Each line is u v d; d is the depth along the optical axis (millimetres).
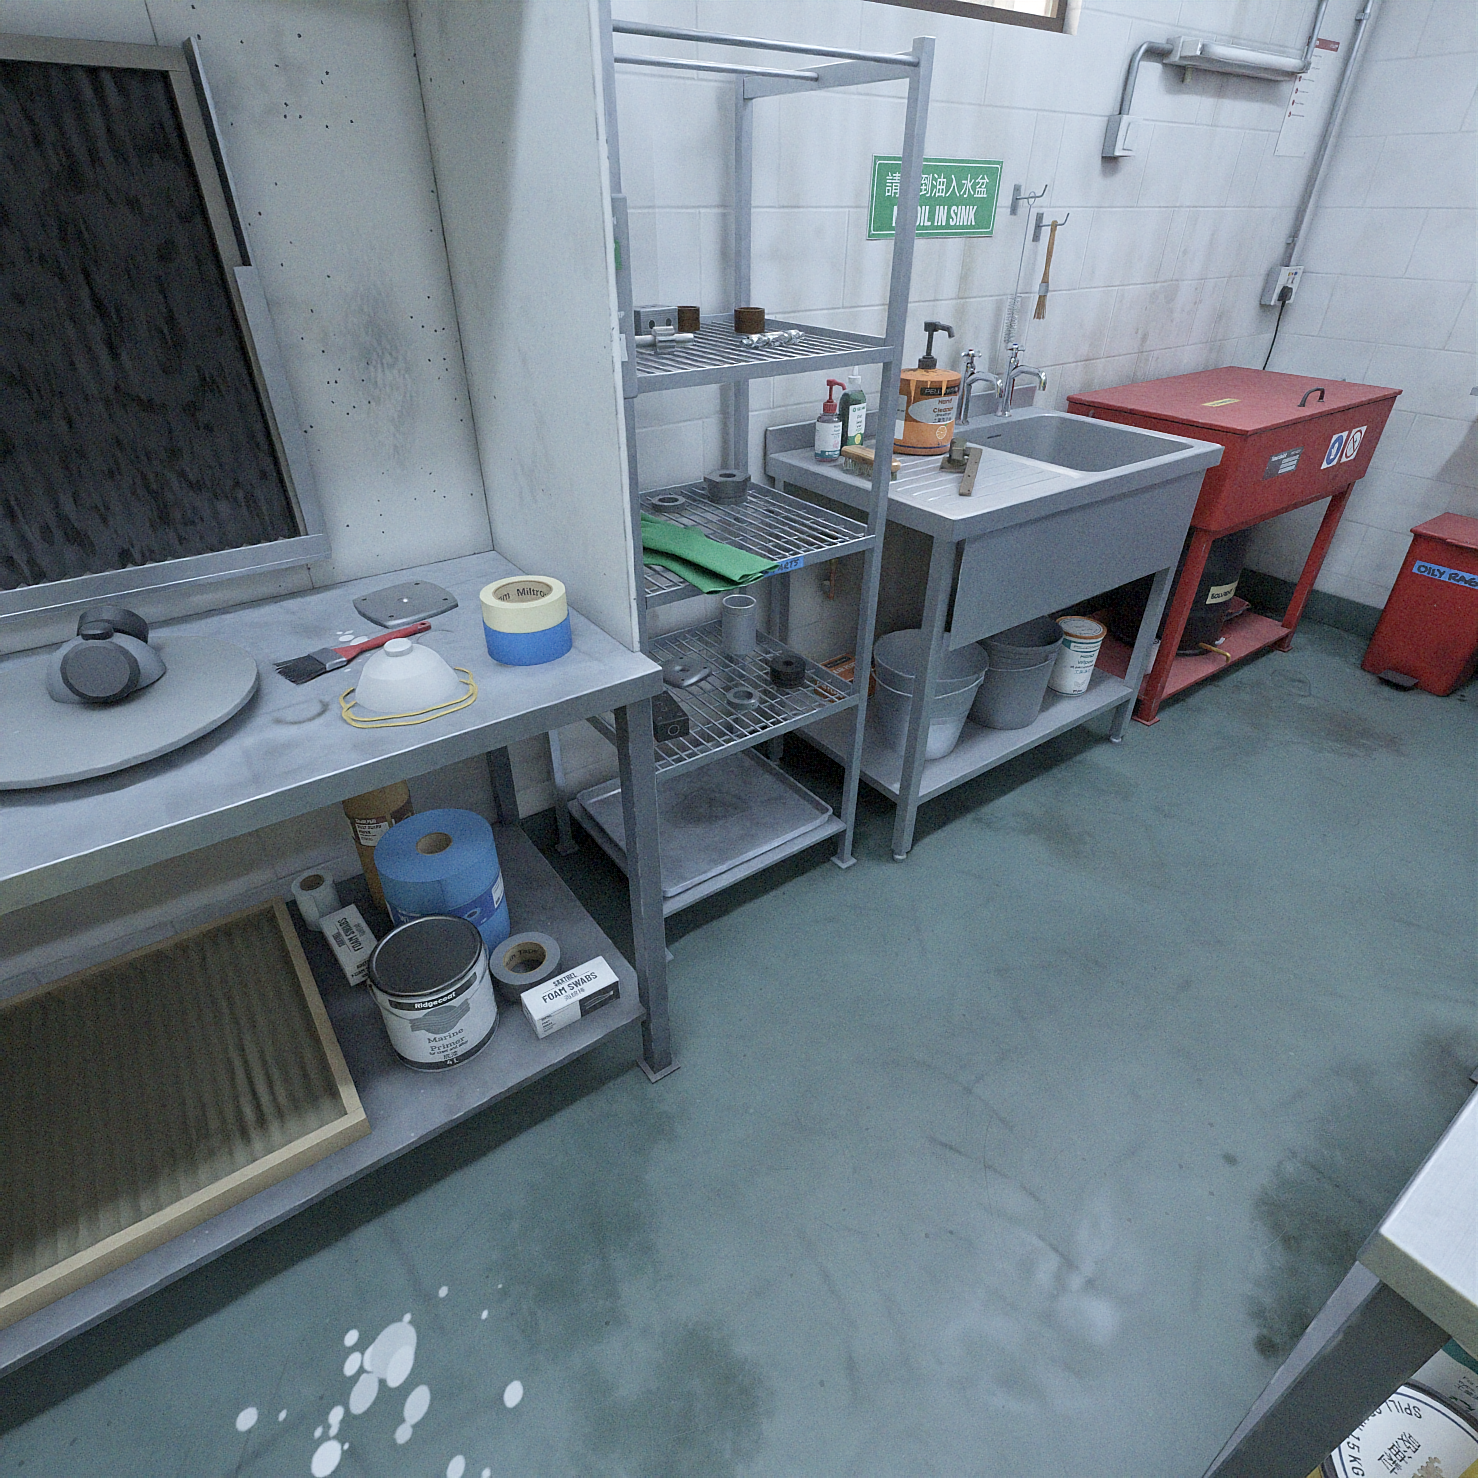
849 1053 1646
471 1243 1344
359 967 1547
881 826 2244
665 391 1790
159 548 1181
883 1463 1112
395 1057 1427
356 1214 1382
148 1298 1275
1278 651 3128
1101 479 1842
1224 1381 1191
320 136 1110
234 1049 1399
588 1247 1340
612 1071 1610
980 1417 1154
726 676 2273
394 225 1202
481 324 1237
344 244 1177
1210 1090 1581
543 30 868
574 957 1616
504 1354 1215
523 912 1718
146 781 908
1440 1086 1590
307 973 1527
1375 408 2590
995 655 2160
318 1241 1346
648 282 1663
